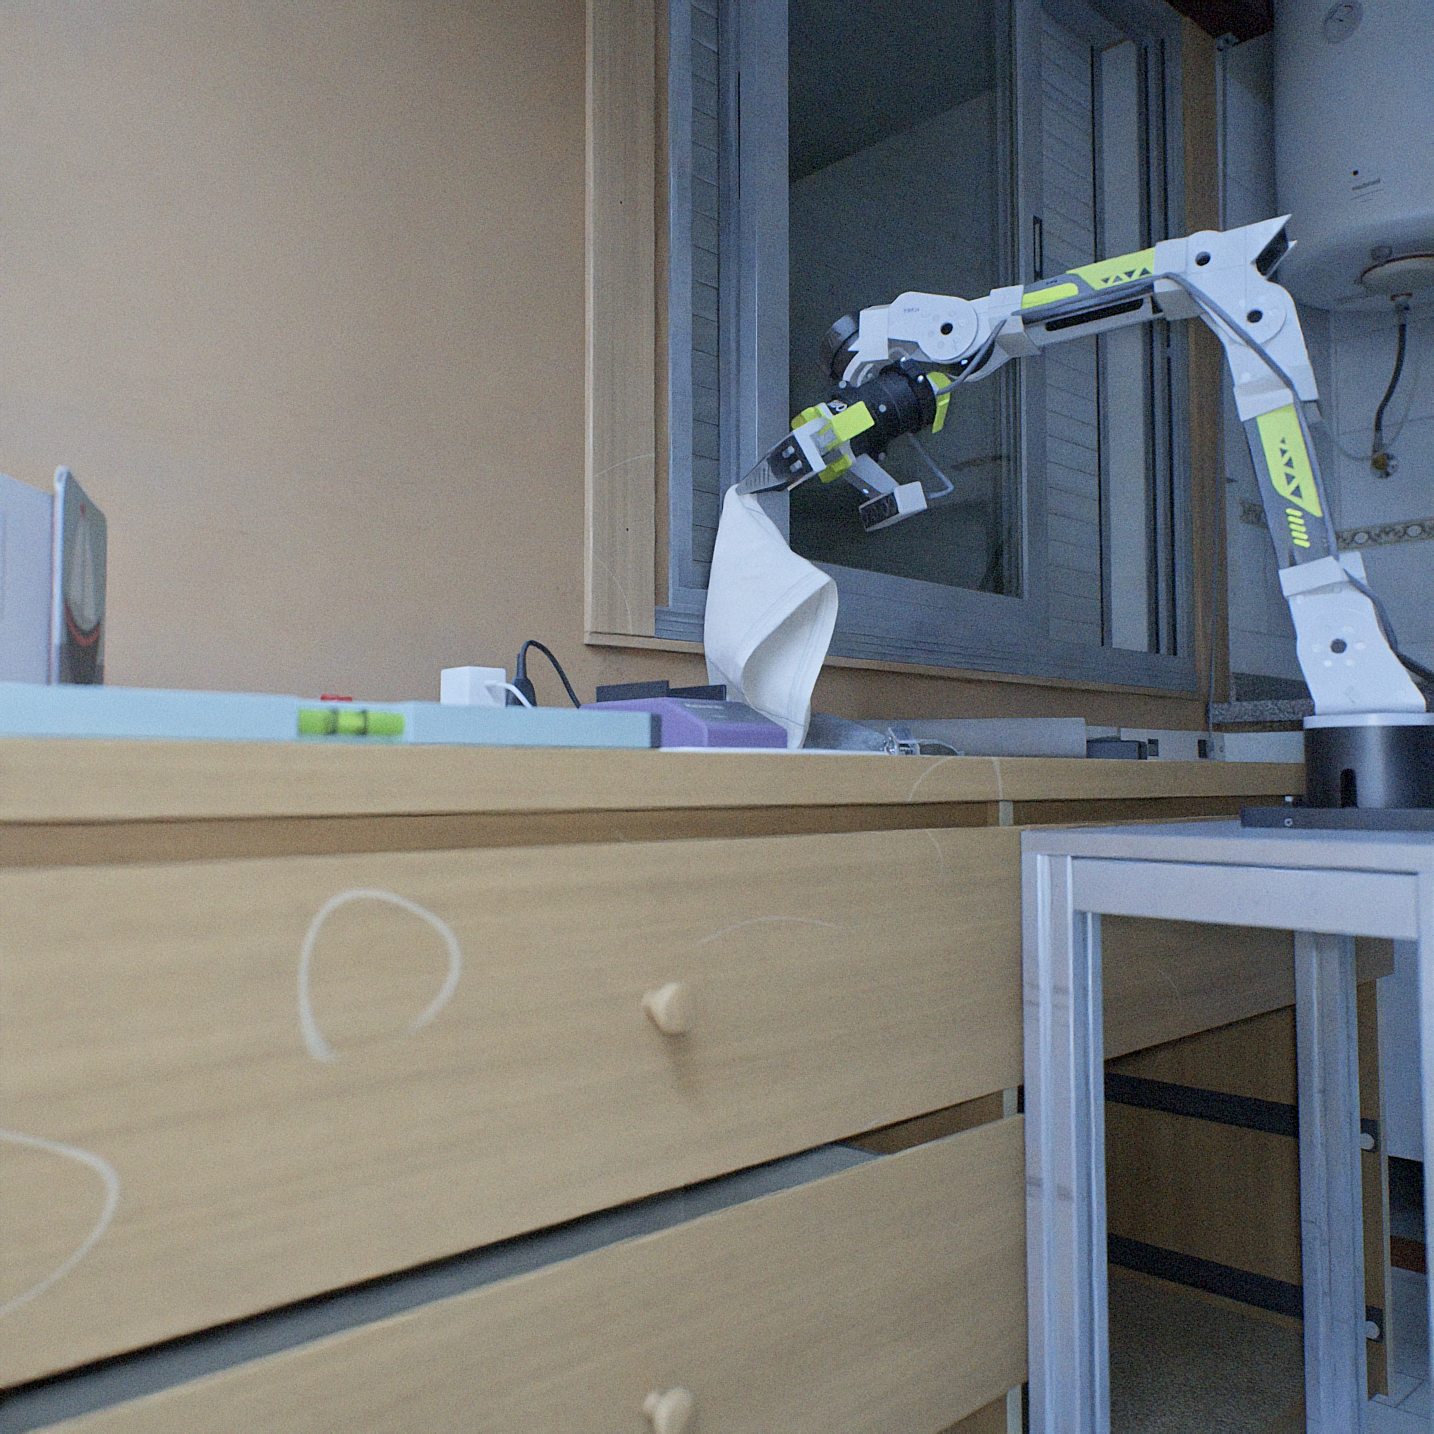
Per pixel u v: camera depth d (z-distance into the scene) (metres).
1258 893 0.778
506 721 0.680
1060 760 1.038
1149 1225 1.756
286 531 1.065
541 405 1.252
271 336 1.063
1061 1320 0.869
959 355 1.089
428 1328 0.626
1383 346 2.590
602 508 1.283
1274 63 2.381
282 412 1.067
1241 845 0.785
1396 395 2.569
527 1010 0.673
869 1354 0.852
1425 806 0.906
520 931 0.672
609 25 1.314
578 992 0.696
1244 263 0.980
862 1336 0.847
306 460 1.080
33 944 0.510
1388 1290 1.541
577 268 1.290
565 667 1.260
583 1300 0.691
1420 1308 1.786
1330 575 0.937
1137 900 0.839
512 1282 0.662
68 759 0.519
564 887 0.693
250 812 0.571
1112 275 1.027
